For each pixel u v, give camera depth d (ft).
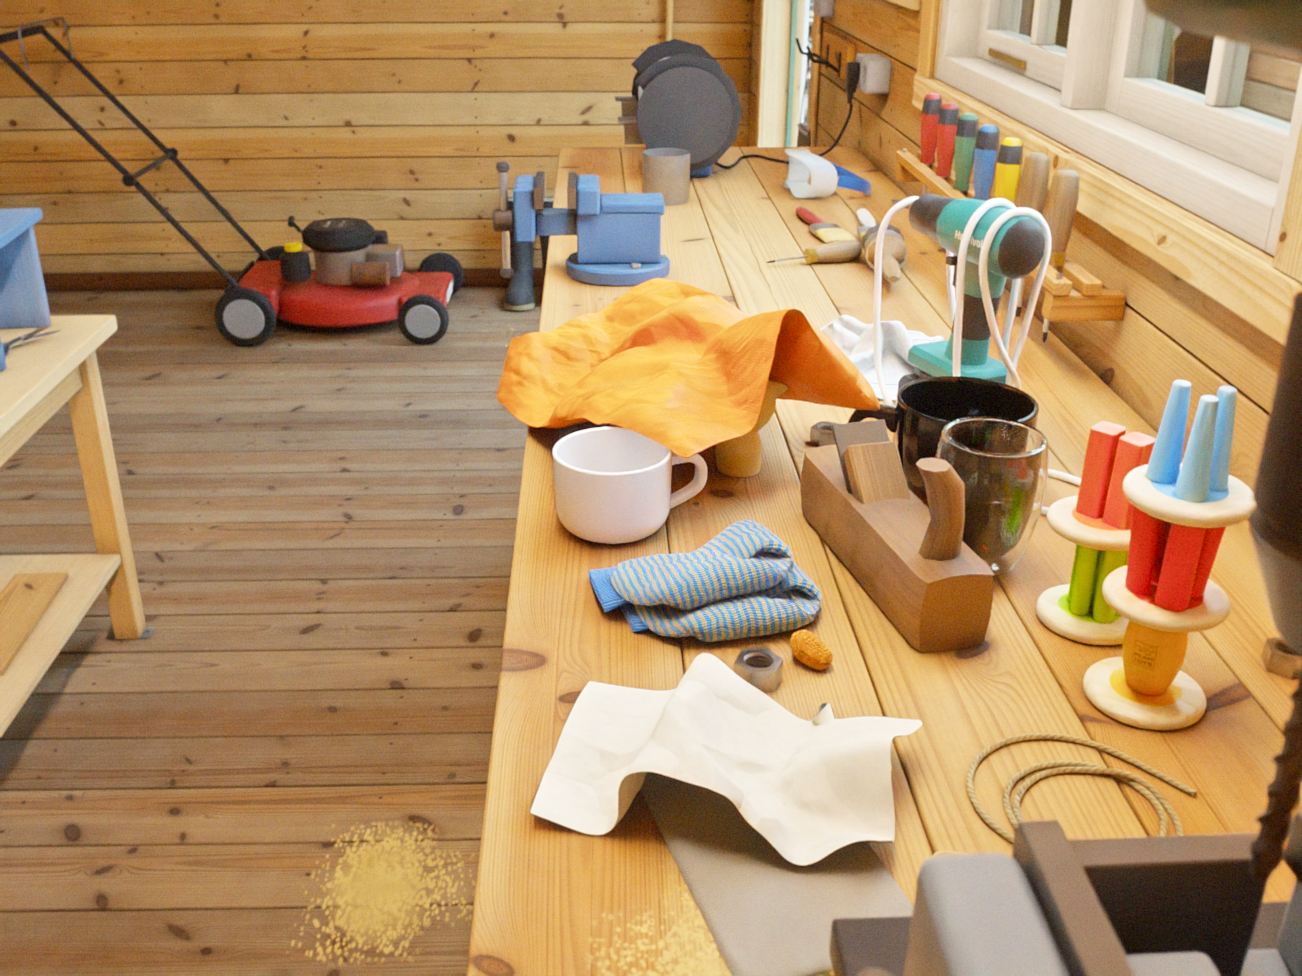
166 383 12.891
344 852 6.579
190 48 14.770
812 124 10.743
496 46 14.925
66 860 6.489
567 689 2.857
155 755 7.307
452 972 5.844
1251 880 1.169
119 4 14.529
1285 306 3.370
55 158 15.225
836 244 6.151
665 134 7.643
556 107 15.253
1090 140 4.843
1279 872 2.318
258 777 7.134
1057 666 2.951
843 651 3.007
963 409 3.894
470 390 12.740
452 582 9.186
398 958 5.920
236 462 11.097
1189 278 3.925
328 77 14.984
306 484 10.696
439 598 8.978
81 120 15.054
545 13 14.796
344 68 14.950
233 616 8.730
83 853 6.539
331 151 15.350
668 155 7.468
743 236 6.669
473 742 7.455
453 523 10.050
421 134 15.315
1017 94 5.671
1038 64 5.873
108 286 15.873
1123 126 4.763
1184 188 4.071
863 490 3.292
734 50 15.063
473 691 7.930
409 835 6.705
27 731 7.496
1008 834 2.398
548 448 4.099
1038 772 2.591
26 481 10.714
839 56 9.360
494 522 10.071
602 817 2.449
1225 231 3.818
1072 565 3.401
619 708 2.772
